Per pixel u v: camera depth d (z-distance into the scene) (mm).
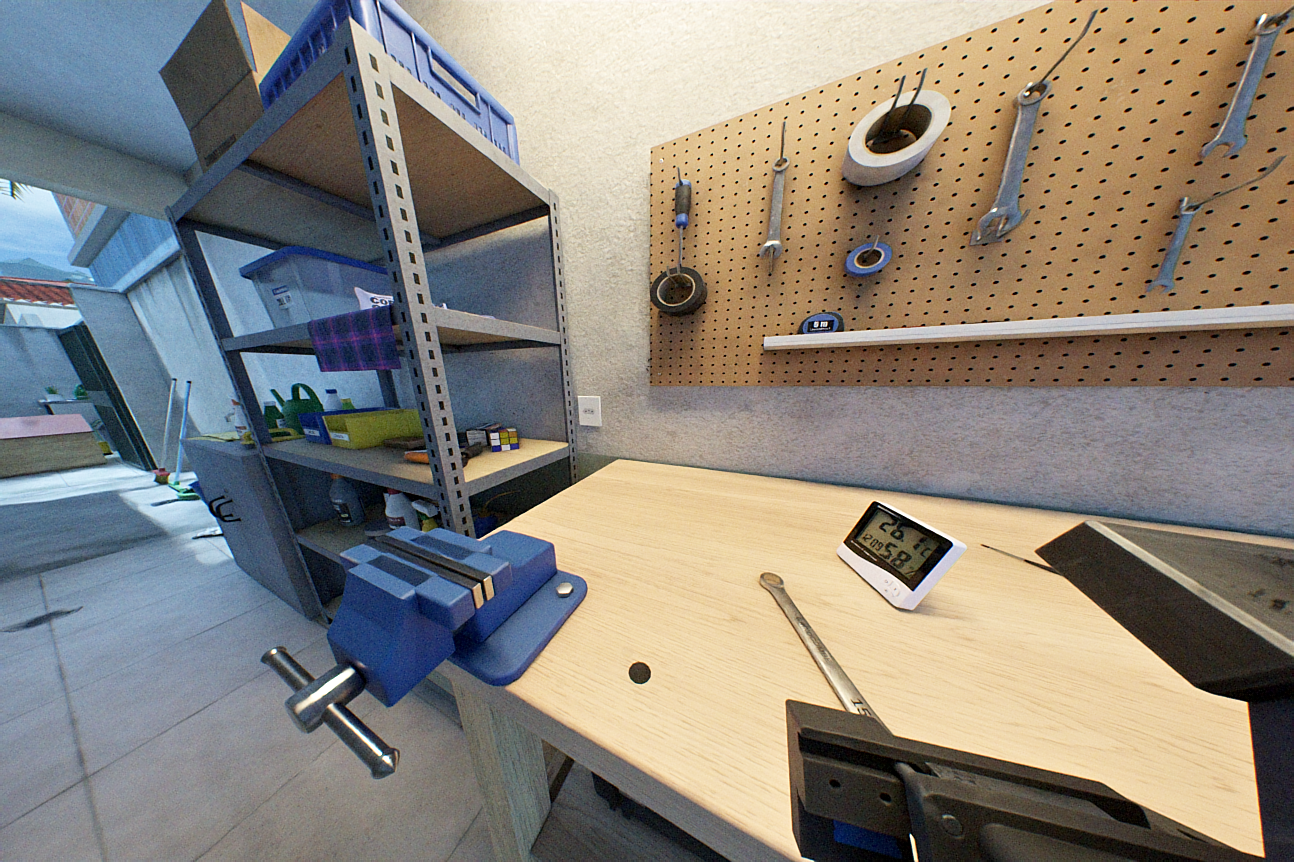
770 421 682
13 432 2994
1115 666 239
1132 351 430
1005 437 525
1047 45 396
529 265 846
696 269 645
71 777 700
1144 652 251
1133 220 402
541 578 319
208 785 683
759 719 206
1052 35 392
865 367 565
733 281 621
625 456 875
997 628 276
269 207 750
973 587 329
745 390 688
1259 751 59
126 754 742
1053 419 495
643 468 770
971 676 233
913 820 82
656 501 566
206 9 577
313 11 460
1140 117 381
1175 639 66
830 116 499
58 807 651
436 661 219
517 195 715
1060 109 404
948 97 441
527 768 437
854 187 508
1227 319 339
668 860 453
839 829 94
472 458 753
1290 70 335
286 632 1096
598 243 745
